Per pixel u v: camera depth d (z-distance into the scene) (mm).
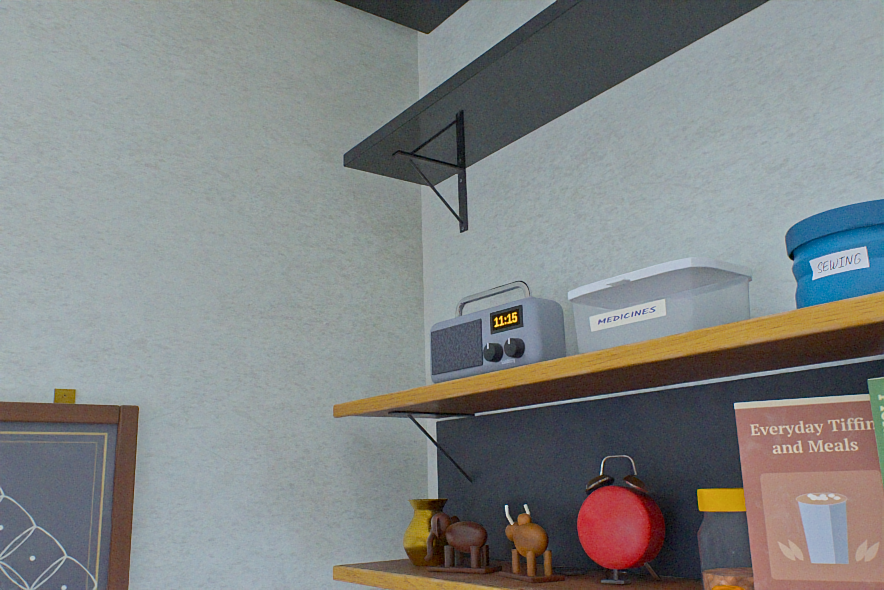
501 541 1268
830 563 693
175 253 1272
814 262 710
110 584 1100
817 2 928
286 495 1299
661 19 1011
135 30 1309
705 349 742
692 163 1050
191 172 1316
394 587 1123
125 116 1270
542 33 1035
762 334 695
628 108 1156
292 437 1326
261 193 1383
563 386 1015
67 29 1244
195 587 1187
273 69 1449
